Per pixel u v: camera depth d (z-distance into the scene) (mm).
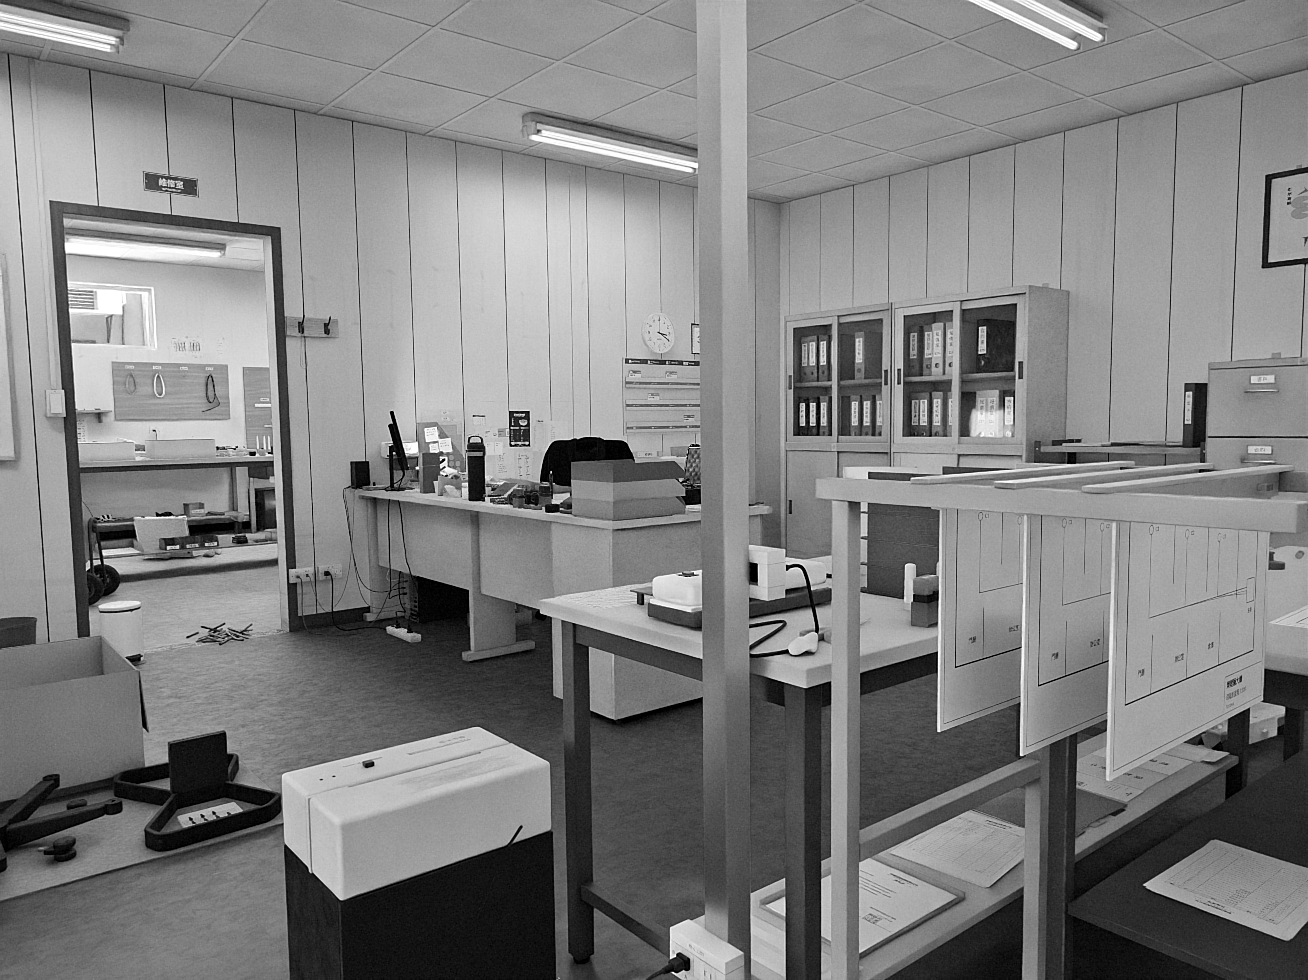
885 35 3994
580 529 3442
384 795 1430
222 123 4634
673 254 6479
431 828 1430
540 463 5896
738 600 1345
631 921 1755
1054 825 1648
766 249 7042
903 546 1812
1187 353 4958
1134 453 5200
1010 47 4145
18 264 4147
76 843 2475
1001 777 1352
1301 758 2328
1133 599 928
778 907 1738
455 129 5193
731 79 1281
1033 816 1430
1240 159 4714
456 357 5494
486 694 3789
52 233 4213
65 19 3640
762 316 7055
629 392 6296
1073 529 1028
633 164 5948
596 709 3434
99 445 6399
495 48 4076
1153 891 1688
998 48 4154
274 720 3495
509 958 1531
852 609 1114
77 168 4265
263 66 4252
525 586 3980
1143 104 4938
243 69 4285
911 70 4401
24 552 4219
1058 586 1015
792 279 7055
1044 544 991
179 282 9441
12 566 4194
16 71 4105
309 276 4938
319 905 1417
